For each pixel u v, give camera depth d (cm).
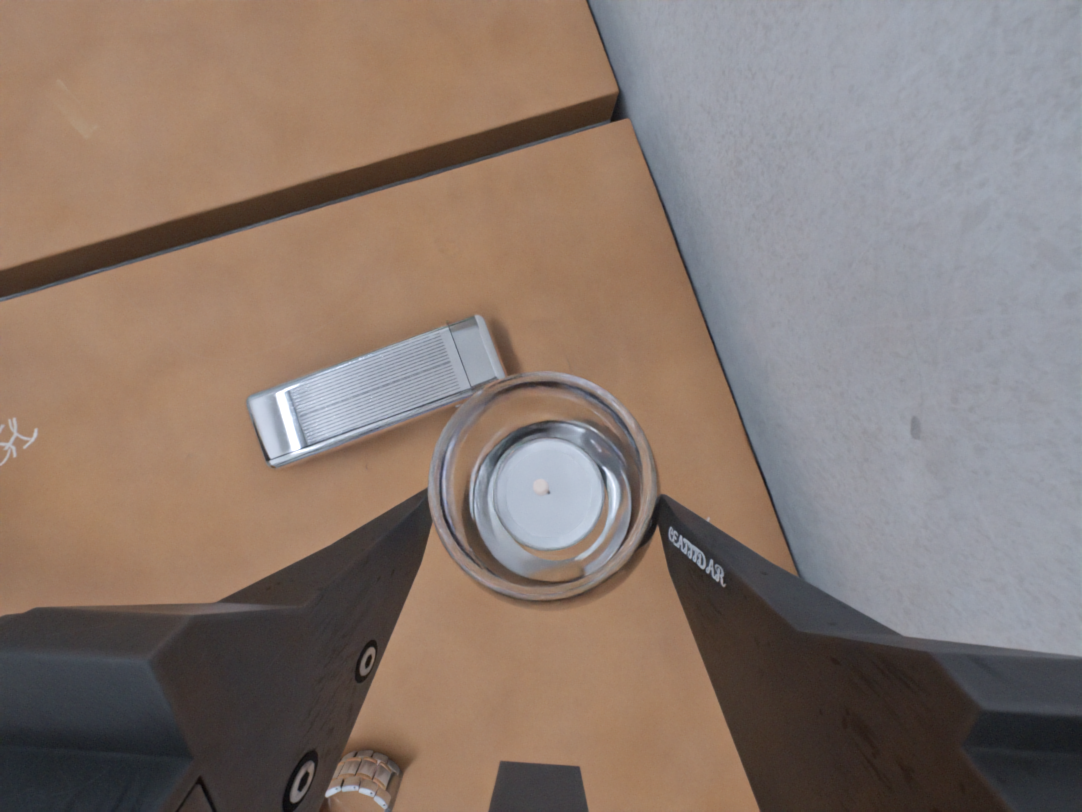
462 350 24.4
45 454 25.4
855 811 5.4
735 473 27.1
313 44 28.2
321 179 27.7
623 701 25.7
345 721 8.3
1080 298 11.5
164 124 27.3
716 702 25.9
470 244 27.5
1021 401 13.6
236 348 26.4
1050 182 11.4
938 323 15.3
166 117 27.4
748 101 20.4
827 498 24.0
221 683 5.4
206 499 25.6
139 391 26.0
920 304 15.7
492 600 25.8
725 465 27.1
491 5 28.9
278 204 28.6
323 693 7.5
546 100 28.5
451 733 25.2
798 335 22.2
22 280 27.7
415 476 26.2
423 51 28.4
